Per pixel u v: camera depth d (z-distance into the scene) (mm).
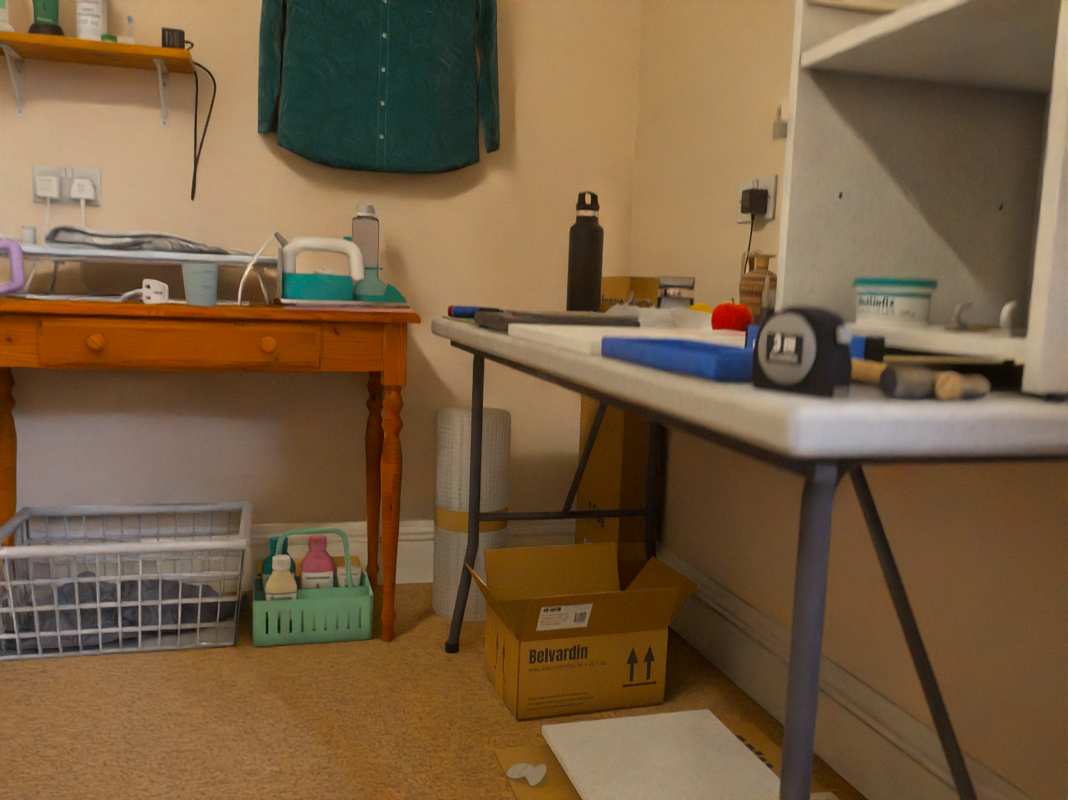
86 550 1907
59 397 2253
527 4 2440
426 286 2460
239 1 2252
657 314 1784
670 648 2131
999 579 1276
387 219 2411
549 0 2454
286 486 2426
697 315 1817
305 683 1872
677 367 834
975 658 1319
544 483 2618
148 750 1585
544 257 2537
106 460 2300
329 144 2258
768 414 660
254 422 2384
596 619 1743
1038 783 1210
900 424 655
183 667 1925
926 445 664
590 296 1950
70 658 1948
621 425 2281
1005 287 1142
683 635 2198
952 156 1100
